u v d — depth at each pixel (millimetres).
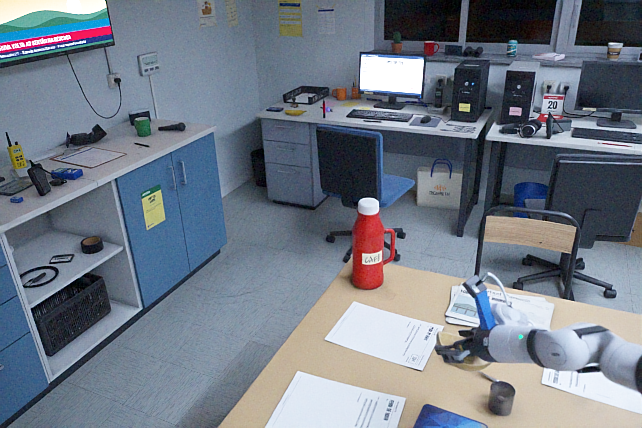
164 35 3479
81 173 2422
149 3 3313
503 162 3874
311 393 1349
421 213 3996
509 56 3710
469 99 3417
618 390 1324
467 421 1250
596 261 3297
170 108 3646
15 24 2359
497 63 3713
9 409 2173
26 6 2392
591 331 873
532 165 3808
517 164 3851
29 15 2412
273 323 2841
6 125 2587
